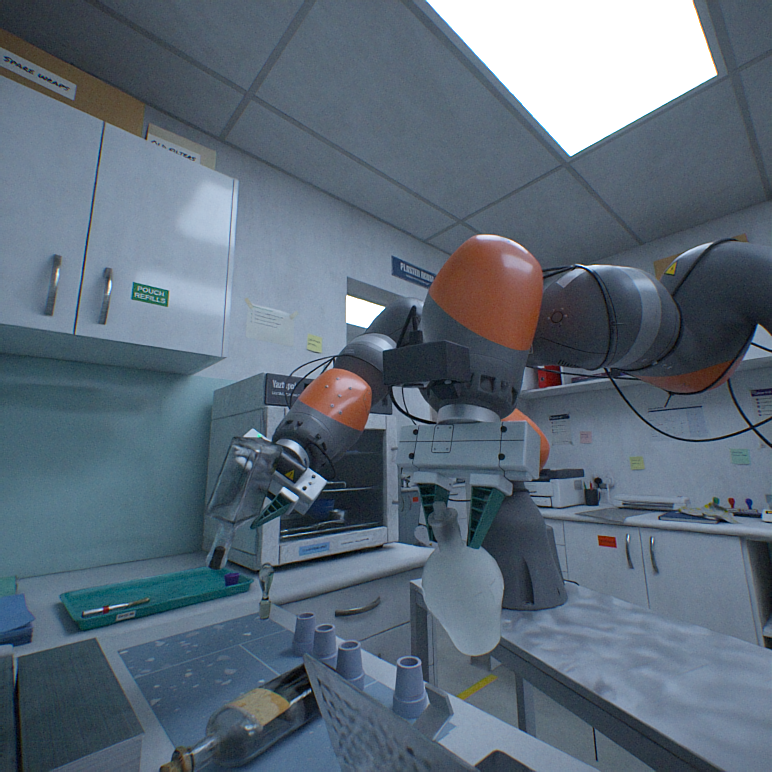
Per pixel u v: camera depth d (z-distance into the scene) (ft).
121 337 3.478
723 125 5.484
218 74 4.609
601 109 5.168
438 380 1.122
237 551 3.810
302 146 5.695
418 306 3.286
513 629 2.651
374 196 6.803
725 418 7.188
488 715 1.545
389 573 3.847
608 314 1.592
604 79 4.757
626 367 1.843
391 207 7.108
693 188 6.770
